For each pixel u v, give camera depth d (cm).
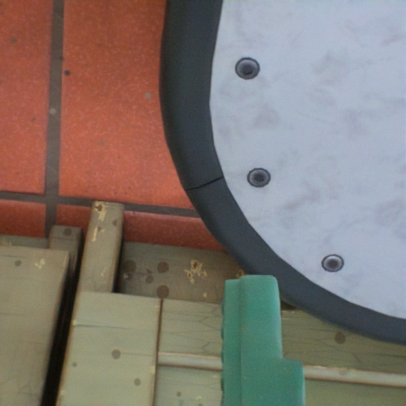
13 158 74.1
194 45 40.6
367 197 43.8
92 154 73.9
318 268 45.7
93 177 74.9
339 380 62.3
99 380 59.4
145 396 58.8
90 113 72.3
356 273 45.7
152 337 62.4
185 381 61.1
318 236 44.8
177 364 62.0
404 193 43.6
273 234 44.8
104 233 72.8
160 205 76.0
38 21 68.8
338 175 43.3
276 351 23.6
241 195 43.9
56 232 76.0
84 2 68.2
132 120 72.5
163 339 62.4
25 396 60.8
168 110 42.2
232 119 42.1
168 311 64.3
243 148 42.7
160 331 62.9
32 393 61.0
